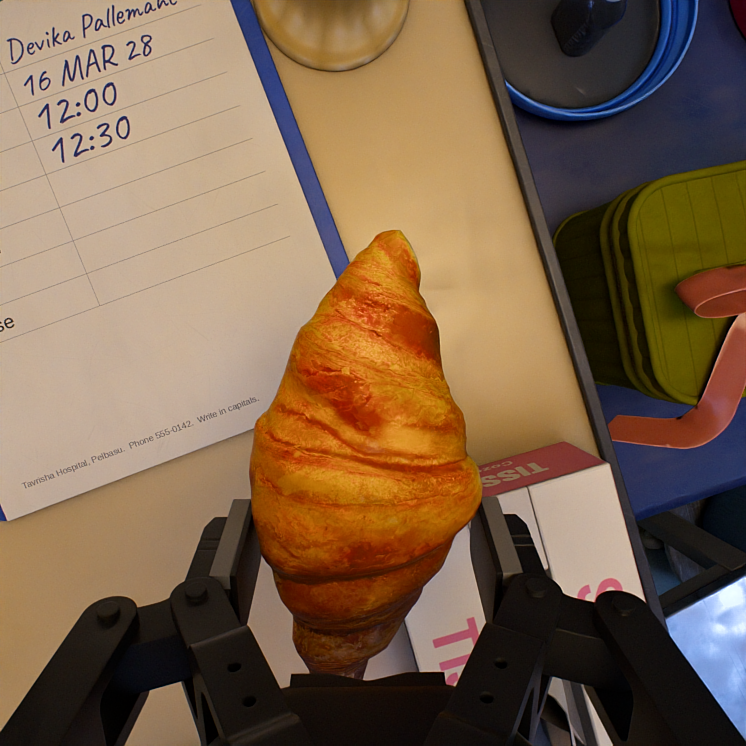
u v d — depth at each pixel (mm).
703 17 557
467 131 370
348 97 365
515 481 334
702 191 417
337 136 366
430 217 372
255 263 363
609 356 485
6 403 358
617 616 150
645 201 416
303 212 363
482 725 118
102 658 139
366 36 351
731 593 672
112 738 143
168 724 378
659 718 126
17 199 353
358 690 132
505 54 545
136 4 351
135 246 358
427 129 369
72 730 124
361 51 356
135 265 359
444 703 129
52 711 127
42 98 351
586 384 376
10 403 358
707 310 392
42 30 349
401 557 173
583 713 342
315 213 365
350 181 368
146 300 360
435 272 374
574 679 156
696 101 560
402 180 370
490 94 370
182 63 355
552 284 373
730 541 1116
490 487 335
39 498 362
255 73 357
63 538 368
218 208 360
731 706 678
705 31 558
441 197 371
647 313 417
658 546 1346
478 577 191
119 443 363
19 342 357
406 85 367
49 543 368
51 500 362
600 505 324
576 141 556
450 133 370
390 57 366
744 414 578
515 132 366
